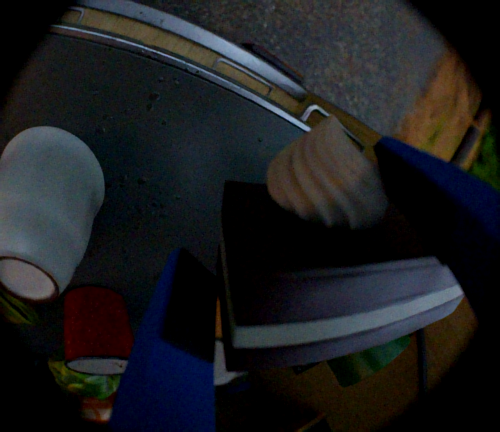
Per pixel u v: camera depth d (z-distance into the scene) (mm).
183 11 680
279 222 60
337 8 839
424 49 1165
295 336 54
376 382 347
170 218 187
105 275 199
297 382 504
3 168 75
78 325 160
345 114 540
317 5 810
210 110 141
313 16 853
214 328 64
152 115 127
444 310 72
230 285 57
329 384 433
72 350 141
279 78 581
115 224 167
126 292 229
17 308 149
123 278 212
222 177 180
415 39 1080
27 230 68
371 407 327
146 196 164
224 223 77
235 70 536
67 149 105
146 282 230
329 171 51
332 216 54
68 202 93
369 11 875
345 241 55
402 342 122
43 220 77
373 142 473
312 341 56
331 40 976
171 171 159
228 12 744
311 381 473
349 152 53
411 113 1621
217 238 226
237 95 141
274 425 497
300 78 660
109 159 133
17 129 86
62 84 88
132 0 335
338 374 136
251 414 515
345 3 821
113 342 166
